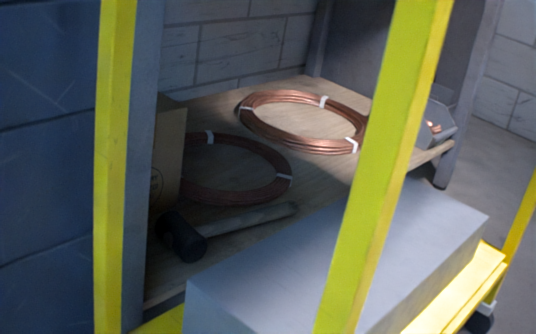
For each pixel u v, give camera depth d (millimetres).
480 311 1164
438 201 1046
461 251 946
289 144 1476
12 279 648
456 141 1732
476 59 1623
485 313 1157
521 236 1072
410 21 329
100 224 639
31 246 652
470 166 2033
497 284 1128
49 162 625
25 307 681
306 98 1802
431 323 881
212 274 754
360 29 1966
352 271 406
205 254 1025
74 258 715
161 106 1038
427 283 844
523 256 1524
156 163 1052
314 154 1480
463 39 2372
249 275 765
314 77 2066
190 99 1683
